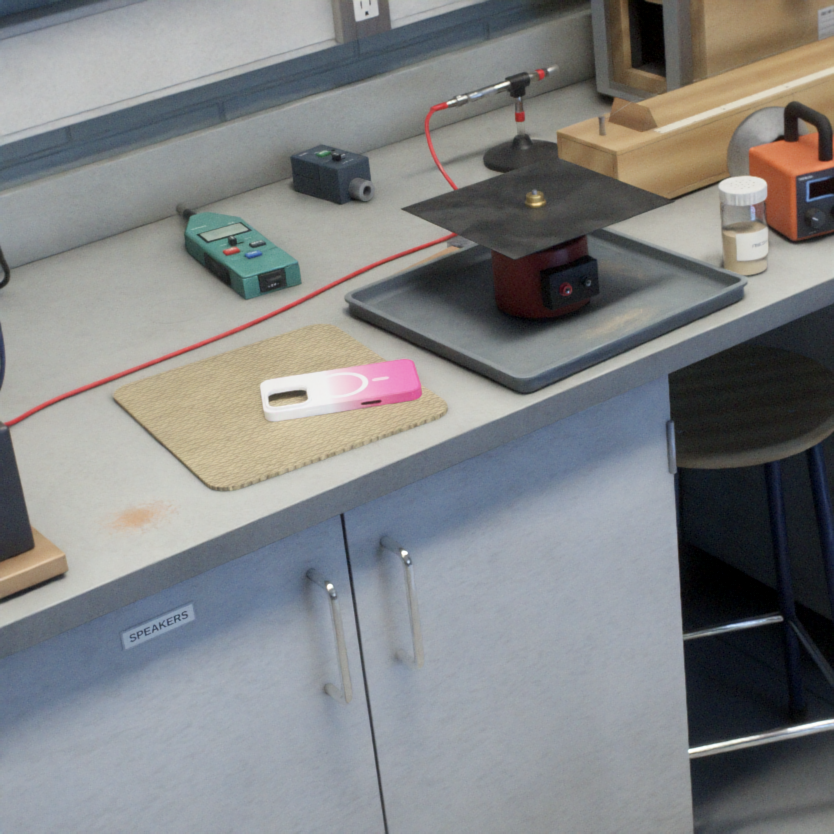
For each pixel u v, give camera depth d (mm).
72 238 2416
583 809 2210
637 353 2004
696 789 2826
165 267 2338
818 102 2437
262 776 1929
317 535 1873
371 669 1966
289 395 1992
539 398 1939
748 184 2115
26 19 2277
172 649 1820
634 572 2135
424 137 2648
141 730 1829
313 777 1967
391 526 1921
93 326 2207
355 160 2459
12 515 1707
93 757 1808
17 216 2365
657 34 2699
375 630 1952
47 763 1781
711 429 2450
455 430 1898
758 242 2124
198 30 2393
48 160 2392
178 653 1825
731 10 2506
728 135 2369
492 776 2111
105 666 1784
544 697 2118
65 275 2349
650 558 2142
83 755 1801
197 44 2399
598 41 2639
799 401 2490
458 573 1991
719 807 2785
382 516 1911
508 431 1925
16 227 2369
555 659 2109
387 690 1987
